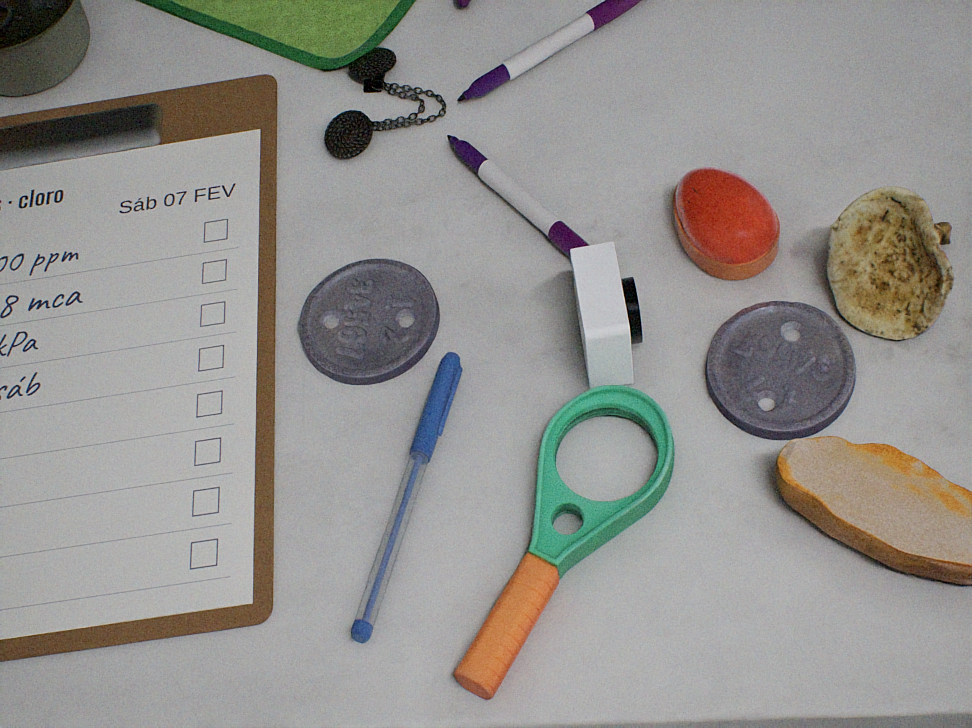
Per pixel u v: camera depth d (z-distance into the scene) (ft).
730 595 2.178
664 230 2.559
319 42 2.906
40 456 2.451
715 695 2.098
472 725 2.123
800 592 2.166
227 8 2.993
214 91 2.867
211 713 2.179
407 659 2.187
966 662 2.078
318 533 2.321
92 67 2.962
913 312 2.363
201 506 2.359
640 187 2.618
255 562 2.295
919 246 2.336
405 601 2.238
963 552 2.086
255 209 2.686
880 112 2.642
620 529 2.245
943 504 2.129
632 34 2.824
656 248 2.540
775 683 2.097
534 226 2.600
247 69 2.904
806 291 2.453
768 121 2.663
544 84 2.782
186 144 2.796
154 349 2.542
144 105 2.827
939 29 2.732
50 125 2.829
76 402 2.501
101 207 2.736
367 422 2.422
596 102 2.741
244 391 2.470
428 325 2.487
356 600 2.250
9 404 2.517
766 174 2.598
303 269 2.613
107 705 2.207
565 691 2.129
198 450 2.418
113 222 2.712
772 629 2.141
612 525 2.224
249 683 2.198
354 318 2.519
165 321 2.572
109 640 2.254
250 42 2.936
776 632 2.138
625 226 2.575
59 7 2.892
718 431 2.330
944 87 2.655
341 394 2.458
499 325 2.494
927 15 2.754
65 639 2.264
